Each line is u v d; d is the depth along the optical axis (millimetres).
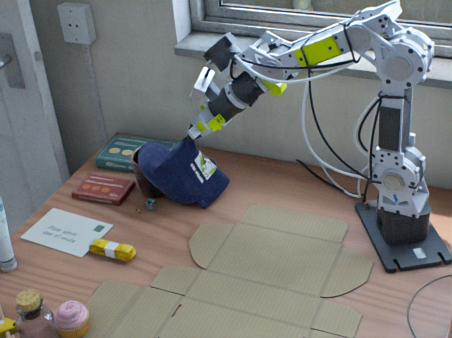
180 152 1479
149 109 1753
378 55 1188
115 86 1756
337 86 1509
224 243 1424
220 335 1224
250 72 1332
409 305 1251
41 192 1828
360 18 1238
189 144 1491
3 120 1732
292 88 1556
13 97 1675
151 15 1598
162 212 1527
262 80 1364
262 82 1364
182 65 1640
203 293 1311
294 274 1336
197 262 1383
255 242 1420
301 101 1565
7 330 1255
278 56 1292
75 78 1794
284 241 1416
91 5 1649
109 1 1622
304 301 1276
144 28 1625
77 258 1422
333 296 1282
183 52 1591
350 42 1197
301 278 1326
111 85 1759
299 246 1400
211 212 1515
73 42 1689
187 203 1516
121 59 1701
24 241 1479
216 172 1522
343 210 1489
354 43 1194
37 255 1439
